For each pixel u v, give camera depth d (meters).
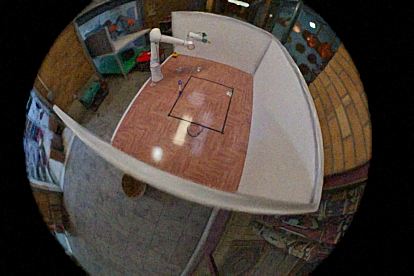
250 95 1.264
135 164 0.183
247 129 1.102
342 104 0.136
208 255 0.829
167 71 1.301
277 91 0.679
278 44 0.627
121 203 1.373
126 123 1.029
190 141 1.019
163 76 1.265
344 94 0.111
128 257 0.964
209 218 1.427
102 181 1.438
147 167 0.182
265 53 0.984
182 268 1.033
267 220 1.010
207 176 0.933
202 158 0.979
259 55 1.070
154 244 1.194
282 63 0.597
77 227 0.860
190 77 1.279
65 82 0.839
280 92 0.633
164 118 1.073
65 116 0.197
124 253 0.987
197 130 1.057
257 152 0.810
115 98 1.987
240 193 0.791
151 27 2.377
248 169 0.865
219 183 0.920
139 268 0.883
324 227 0.215
